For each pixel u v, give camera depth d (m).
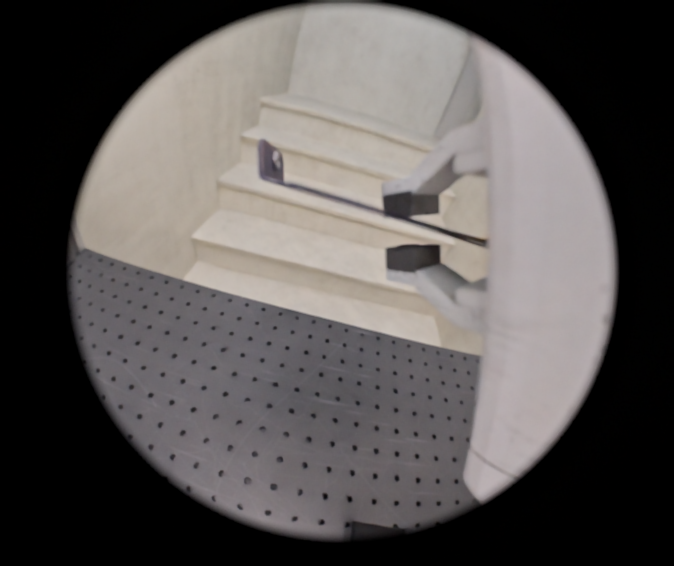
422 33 1.492
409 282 0.093
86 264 0.306
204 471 0.190
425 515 0.202
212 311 0.319
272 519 0.175
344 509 0.196
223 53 0.809
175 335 0.280
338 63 1.694
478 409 0.068
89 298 0.272
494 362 0.062
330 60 1.682
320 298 1.203
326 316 1.131
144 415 0.207
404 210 0.088
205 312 0.315
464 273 1.150
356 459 0.234
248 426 0.232
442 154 0.070
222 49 0.787
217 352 0.280
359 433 0.255
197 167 0.942
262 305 0.349
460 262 1.206
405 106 1.868
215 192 1.171
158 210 0.774
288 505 0.189
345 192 1.414
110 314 0.269
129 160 0.575
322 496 0.210
